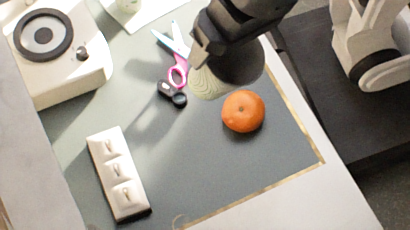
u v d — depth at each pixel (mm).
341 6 2075
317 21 2384
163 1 1571
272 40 2301
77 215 834
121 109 1459
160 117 1453
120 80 1488
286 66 2285
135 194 1355
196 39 1008
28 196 843
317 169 1408
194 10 1562
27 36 1456
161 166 1408
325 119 2233
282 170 1407
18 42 1438
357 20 1930
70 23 1458
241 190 1388
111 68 1481
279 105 1467
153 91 1478
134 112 1457
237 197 1382
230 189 1389
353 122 2229
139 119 1450
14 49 1445
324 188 1391
